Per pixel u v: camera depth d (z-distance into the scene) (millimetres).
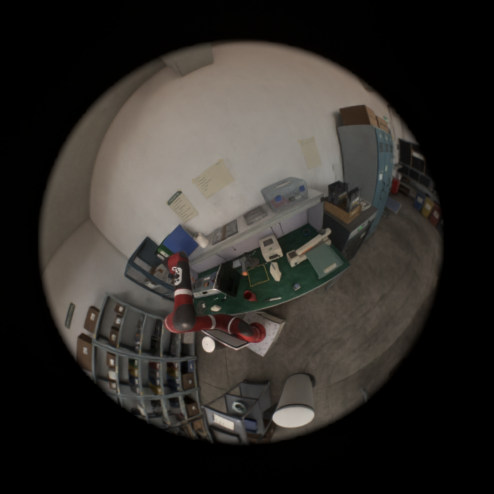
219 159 549
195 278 1284
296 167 608
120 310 448
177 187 632
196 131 361
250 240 1053
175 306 288
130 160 304
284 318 1019
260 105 238
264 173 653
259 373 519
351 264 870
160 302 1363
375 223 556
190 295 363
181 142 393
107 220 536
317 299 942
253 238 1039
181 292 339
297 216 898
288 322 951
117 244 839
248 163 593
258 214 742
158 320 1002
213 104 213
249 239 1042
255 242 1082
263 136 440
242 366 675
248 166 609
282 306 1158
